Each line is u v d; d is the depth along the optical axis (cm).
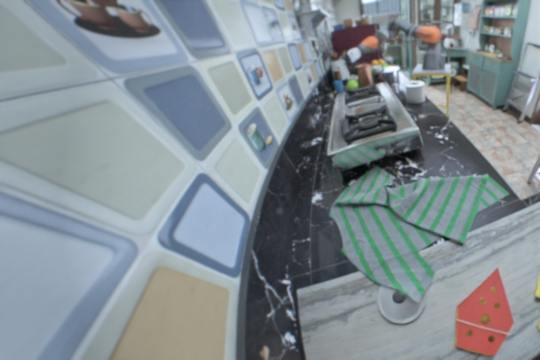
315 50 81.1
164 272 7.0
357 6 189.6
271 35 33.3
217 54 15.1
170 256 8.0
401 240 41.4
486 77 242.3
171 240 8.5
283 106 46.2
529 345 27.6
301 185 51.3
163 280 6.7
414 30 129.9
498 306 32.0
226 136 20.4
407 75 391.9
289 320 25.2
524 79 215.8
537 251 40.7
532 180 160.5
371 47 121.3
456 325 30.0
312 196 48.6
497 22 201.5
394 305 31.2
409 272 36.3
